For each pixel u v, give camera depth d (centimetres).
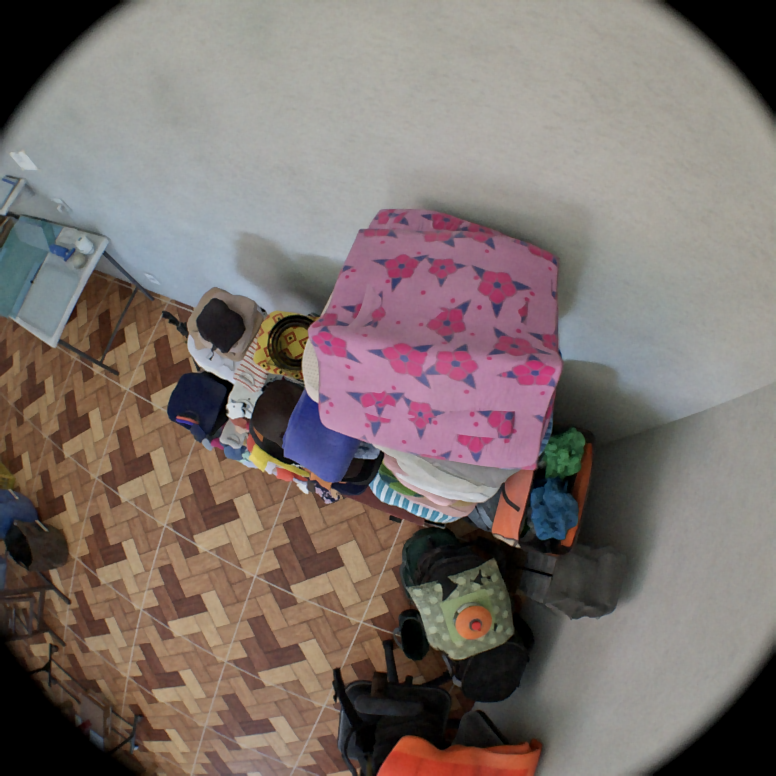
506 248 65.9
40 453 208.0
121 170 99.7
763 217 40.4
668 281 67.8
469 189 70.8
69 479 204.6
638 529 121.5
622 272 72.9
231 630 186.8
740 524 71.0
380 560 198.5
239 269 149.7
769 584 51.4
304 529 202.1
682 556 90.4
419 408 63.5
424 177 72.2
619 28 28.9
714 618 64.3
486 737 105.3
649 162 46.4
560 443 105.5
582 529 166.7
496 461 64.1
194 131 75.8
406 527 202.7
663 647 77.3
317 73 53.9
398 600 193.2
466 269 64.1
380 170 74.4
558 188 61.1
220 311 108.5
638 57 31.5
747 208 41.4
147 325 229.5
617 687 85.3
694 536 88.8
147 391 219.2
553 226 70.6
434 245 68.1
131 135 80.6
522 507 109.2
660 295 72.8
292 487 207.3
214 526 201.4
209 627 186.6
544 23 33.5
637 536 120.1
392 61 48.1
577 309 92.7
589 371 119.8
